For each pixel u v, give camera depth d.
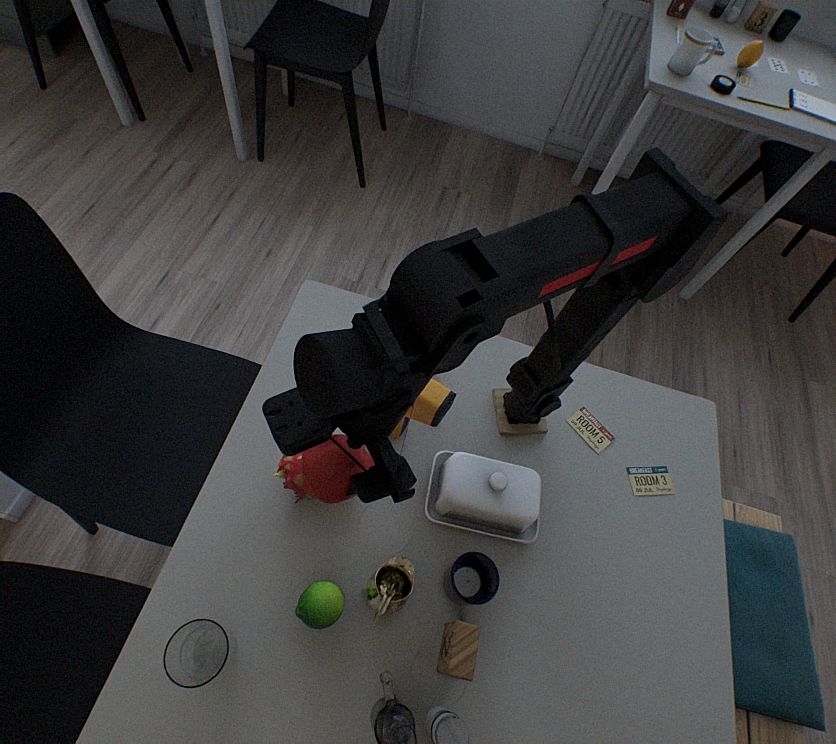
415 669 0.616
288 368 0.787
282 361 0.792
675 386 1.835
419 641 0.631
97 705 0.553
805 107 1.425
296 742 0.564
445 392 0.612
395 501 0.437
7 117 1.979
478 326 0.327
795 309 2.051
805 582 1.546
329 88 2.379
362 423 0.426
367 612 0.638
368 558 0.669
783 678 0.927
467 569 0.661
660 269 0.430
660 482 0.788
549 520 0.732
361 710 0.587
